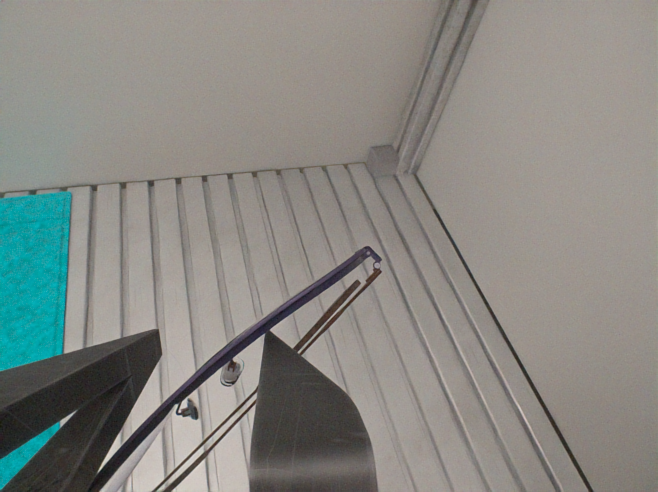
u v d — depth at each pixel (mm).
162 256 571
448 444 477
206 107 578
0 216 567
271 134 643
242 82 563
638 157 375
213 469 439
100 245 567
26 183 595
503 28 507
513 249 539
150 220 605
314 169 716
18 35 451
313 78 587
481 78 555
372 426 477
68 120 540
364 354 540
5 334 476
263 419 77
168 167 640
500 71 521
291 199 667
